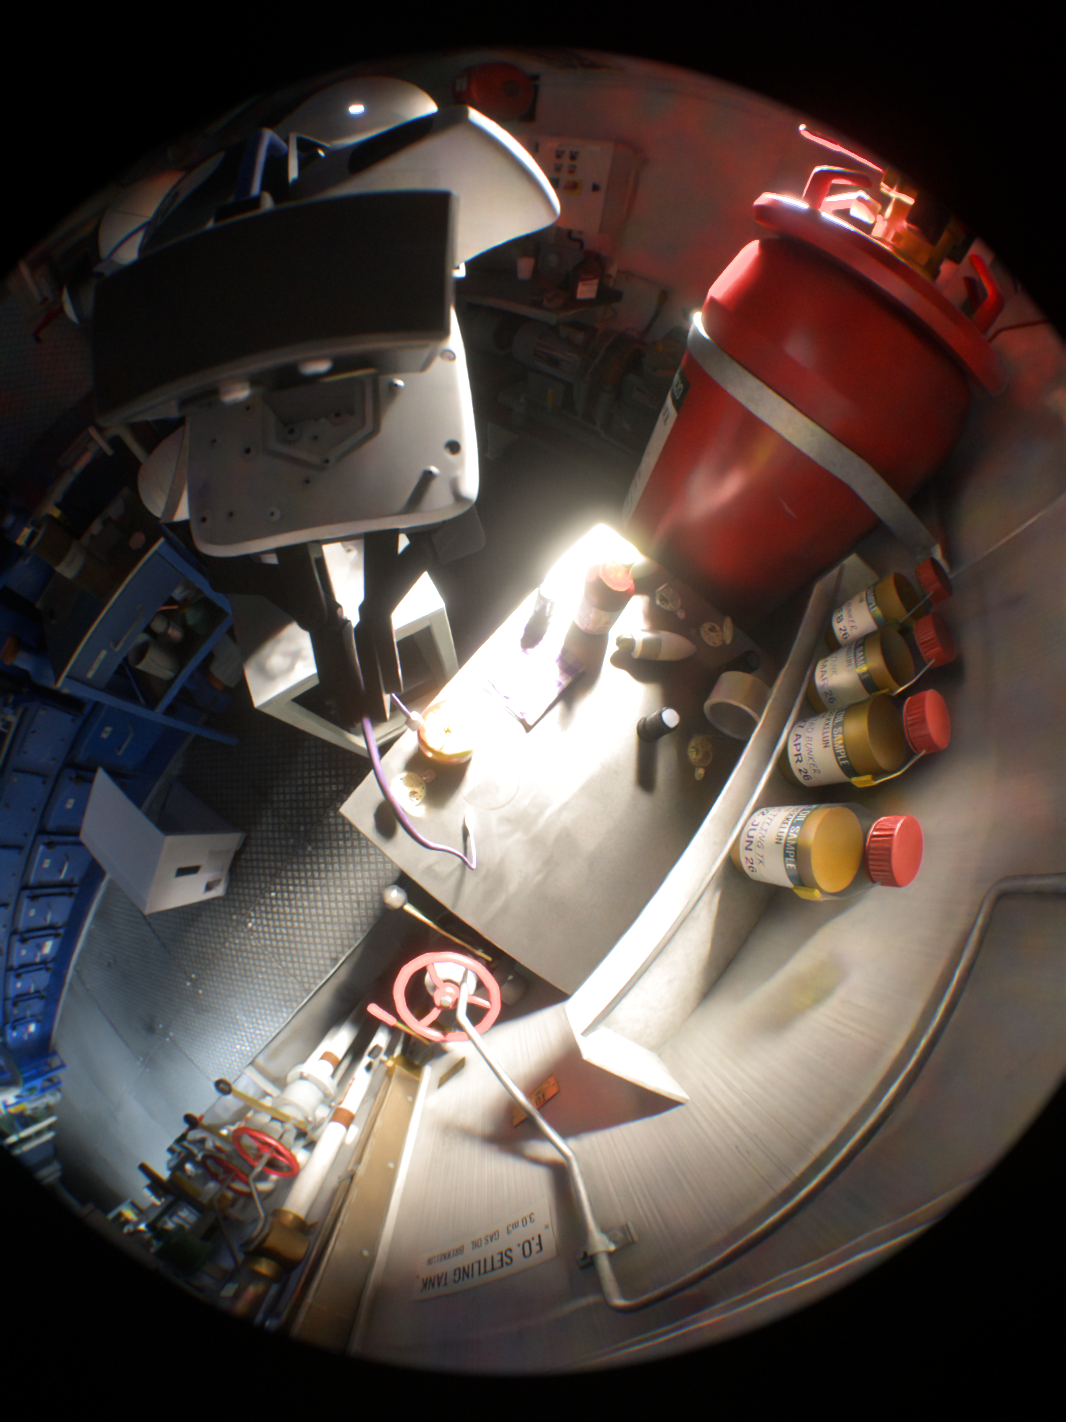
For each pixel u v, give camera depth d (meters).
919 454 0.201
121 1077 0.750
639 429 1.219
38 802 0.634
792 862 0.197
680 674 0.537
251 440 0.083
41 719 0.584
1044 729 0.077
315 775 1.323
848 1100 0.076
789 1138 0.082
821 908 0.208
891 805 0.200
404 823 0.149
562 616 0.550
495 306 0.879
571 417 1.265
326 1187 0.281
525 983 0.565
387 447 0.097
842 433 0.242
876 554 0.406
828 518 0.351
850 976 0.142
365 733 0.138
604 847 0.472
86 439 0.980
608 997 0.246
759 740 0.304
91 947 0.986
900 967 0.112
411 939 1.193
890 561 0.357
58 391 0.585
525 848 0.468
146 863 0.783
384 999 1.124
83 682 0.582
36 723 0.568
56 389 0.557
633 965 0.254
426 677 1.101
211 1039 0.977
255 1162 0.264
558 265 0.853
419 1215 0.167
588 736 0.508
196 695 1.160
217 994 1.051
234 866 1.210
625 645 0.510
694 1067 0.189
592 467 1.379
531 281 0.936
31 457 0.679
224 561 0.111
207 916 1.142
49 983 0.760
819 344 0.183
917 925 0.120
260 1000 1.072
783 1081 0.122
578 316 1.184
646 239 0.672
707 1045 0.198
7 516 0.303
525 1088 0.313
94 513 0.800
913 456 0.207
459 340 0.090
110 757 0.976
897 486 0.257
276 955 1.135
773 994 0.188
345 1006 1.103
